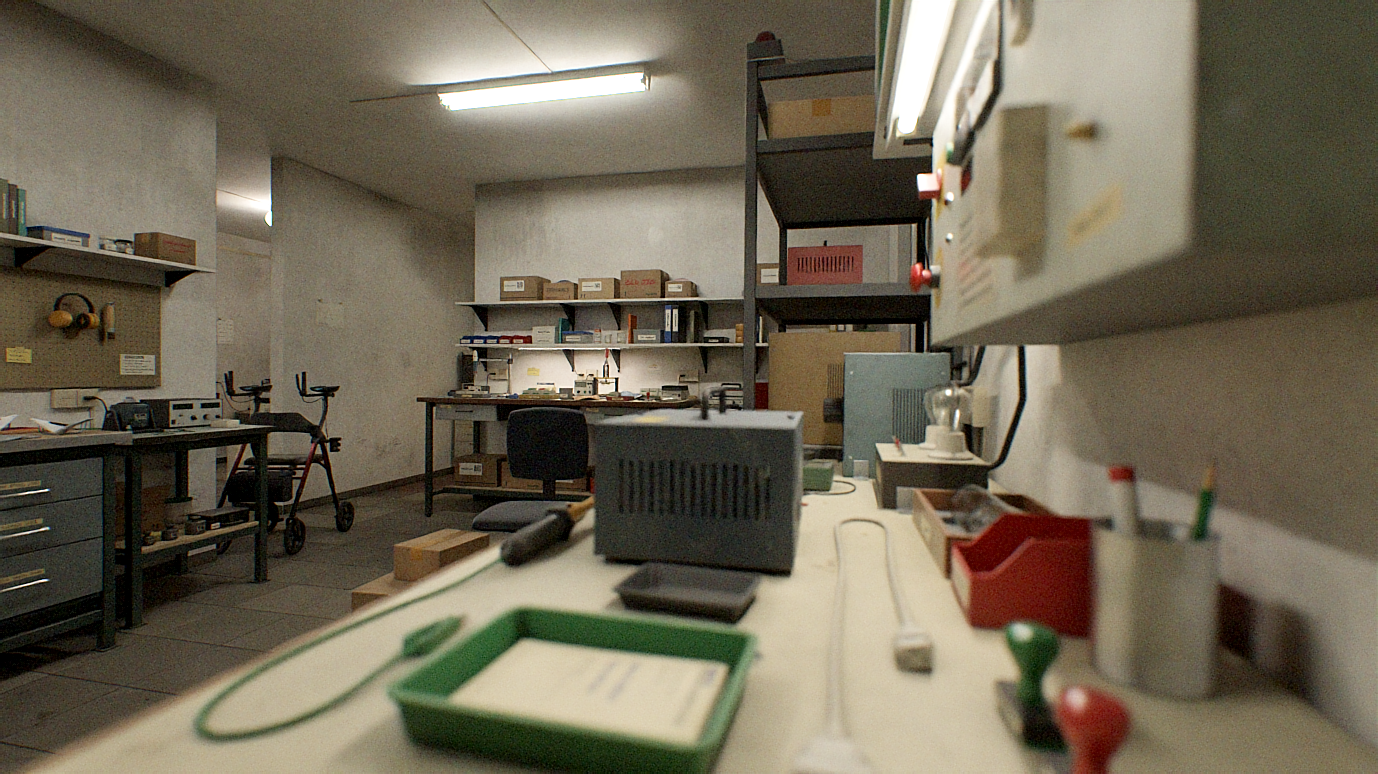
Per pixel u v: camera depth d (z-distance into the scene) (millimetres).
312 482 5056
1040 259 421
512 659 424
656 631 441
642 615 533
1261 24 229
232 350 7552
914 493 879
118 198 3115
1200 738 358
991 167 431
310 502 5032
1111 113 310
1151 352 633
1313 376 413
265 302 7973
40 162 2813
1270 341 456
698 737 340
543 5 2784
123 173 3135
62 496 2293
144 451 2700
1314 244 227
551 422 3119
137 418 2818
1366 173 222
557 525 740
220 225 7055
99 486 2407
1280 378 445
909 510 941
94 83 3010
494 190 5385
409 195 5789
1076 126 329
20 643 2197
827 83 3499
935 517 714
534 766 327
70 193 2923
